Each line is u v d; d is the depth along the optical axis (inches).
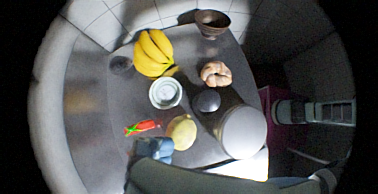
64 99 4.06
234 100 11.55
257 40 20.82
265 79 46.57
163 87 11.35
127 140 11.45
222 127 8.71
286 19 9.29
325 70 12.48
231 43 11.91
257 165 10.65
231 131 8.63
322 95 17.80
